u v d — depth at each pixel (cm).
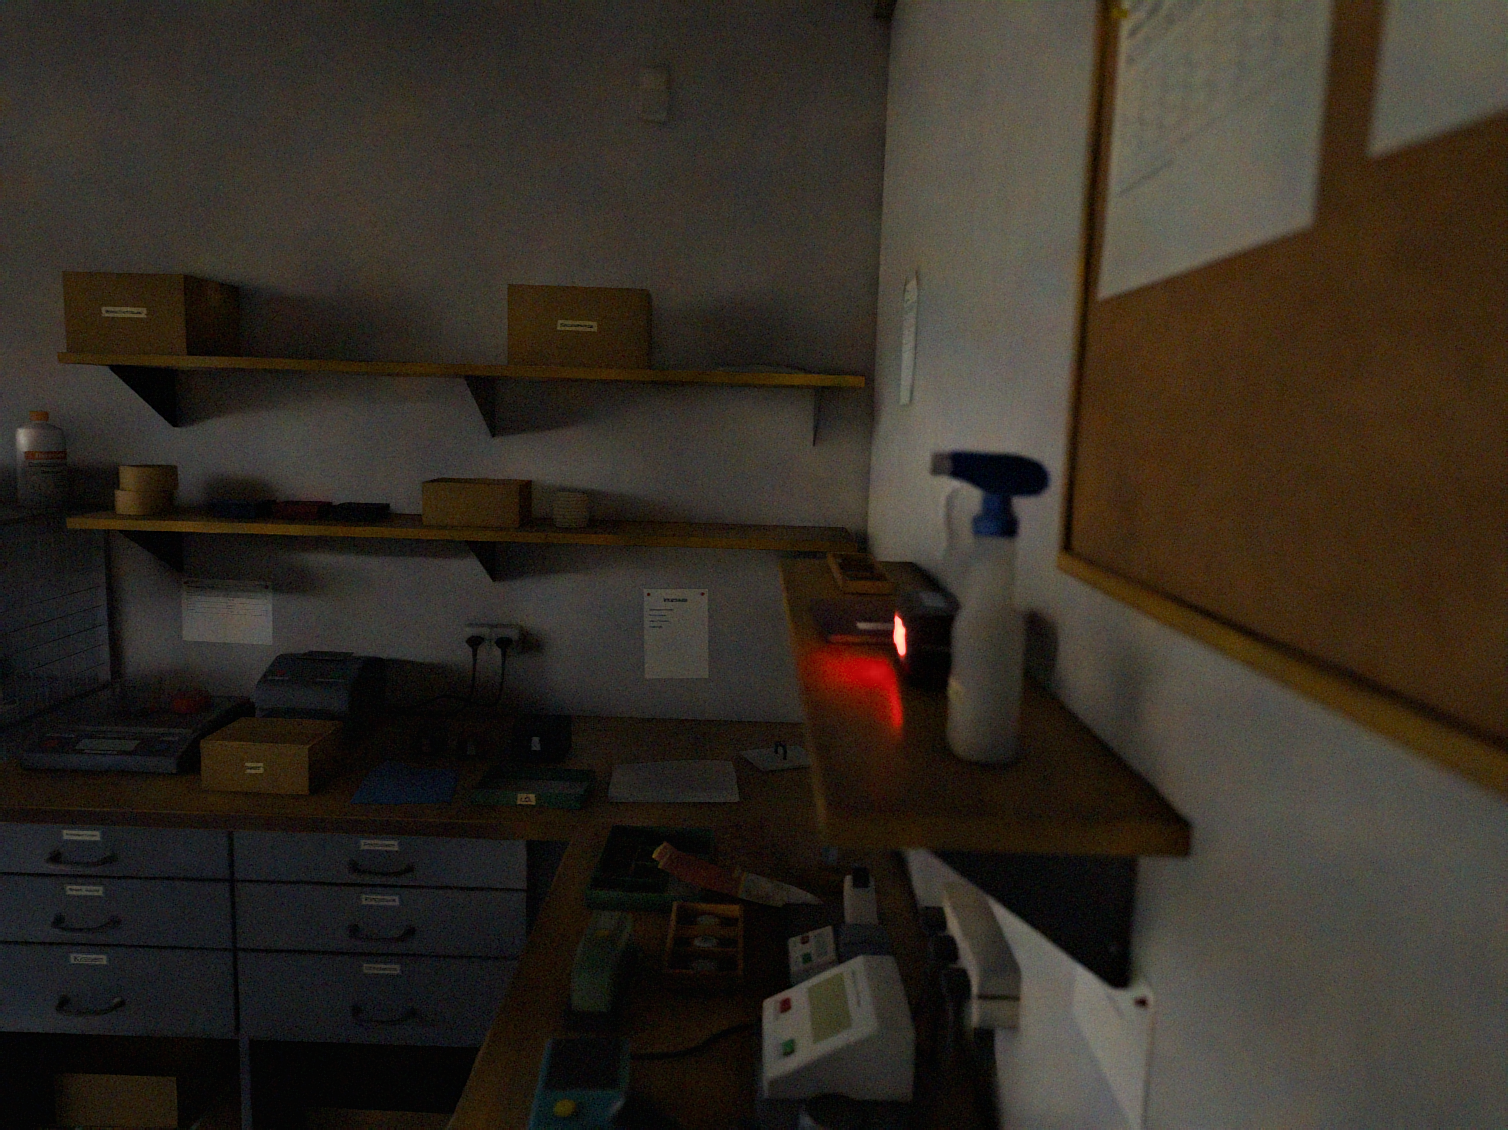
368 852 186.4
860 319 233.8
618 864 162.9
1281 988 52.1
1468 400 38.0
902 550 184.5
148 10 226.4
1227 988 57.8
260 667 245.8
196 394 237.4
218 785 192.0
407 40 226.7
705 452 238.1
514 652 240.3
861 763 71.2
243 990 190.2
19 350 236.5
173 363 208.8
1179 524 63.2
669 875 162.0
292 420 238.0
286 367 208.7
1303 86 50.2
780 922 149.0
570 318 210.3
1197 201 61.9
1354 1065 45.8
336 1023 190.9
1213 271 59.6
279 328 235.2
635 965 132.7
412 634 244.4
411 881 187.1
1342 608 45.7
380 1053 236.1
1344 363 46.1
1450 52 39.5
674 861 153.9
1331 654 46.4
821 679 93.5
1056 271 95.0
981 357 125.3
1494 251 36.9
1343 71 46.9
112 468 239.8
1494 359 36.8
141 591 243.6
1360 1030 45.4
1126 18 74.8
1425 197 40.8
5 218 232.6
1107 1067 75.5
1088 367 81.3
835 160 229.2
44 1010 191.1
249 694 246.7
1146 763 70.3
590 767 210.7
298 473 239.6
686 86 227.5
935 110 164.0
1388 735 41.2
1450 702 38.5
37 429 227.2
